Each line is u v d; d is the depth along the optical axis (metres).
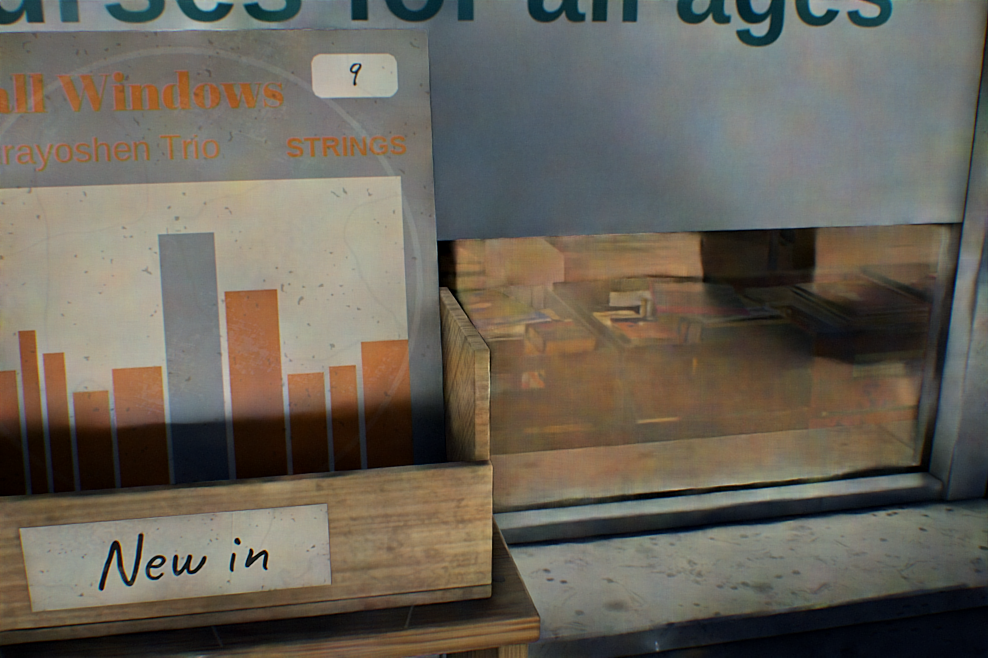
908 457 1.656
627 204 1.369
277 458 0.658
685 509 1.481
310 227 0.651
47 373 0.625
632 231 1.382
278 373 0.654
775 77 1.361
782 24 1.342
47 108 0.613
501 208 1.335
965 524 1.494
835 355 2.267
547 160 1.329
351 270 0.658
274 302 0.650
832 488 1.545
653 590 1.322
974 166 1.455
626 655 1.248
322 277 0.655
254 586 0.562
